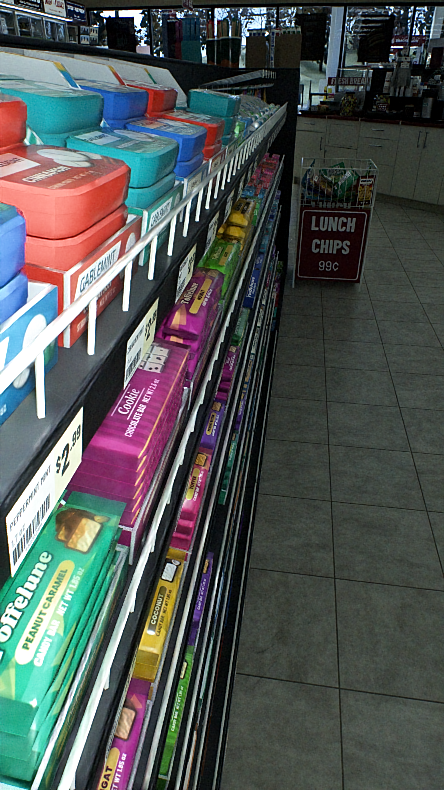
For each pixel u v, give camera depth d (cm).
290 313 308.4
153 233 28.2
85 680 27.1
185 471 44.7
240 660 124.6
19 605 22.1
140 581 34.6
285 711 114.3
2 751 20.3
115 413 34.7
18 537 16.1
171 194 35.7
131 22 919.5
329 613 135.6
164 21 2089.9
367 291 340.5
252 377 137.1
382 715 113.4
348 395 229.0
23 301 17.9
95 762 25.6
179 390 43.5
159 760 42.9
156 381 39.0
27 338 18.0
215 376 58.8
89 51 103.0
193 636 67.1
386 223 501.3
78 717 27.0
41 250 20.9
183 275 36.8
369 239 450.9
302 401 224.7
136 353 27.2
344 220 317.4
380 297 331.3
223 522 92.4
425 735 109.8
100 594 28.5
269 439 201.2
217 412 74.6
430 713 113.7
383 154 562.4
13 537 15.7
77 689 25.4
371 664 123.6
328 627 132.1
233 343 95.4
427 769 104.2
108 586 29.6
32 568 23.8
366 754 106.7
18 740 20.7
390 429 206.8
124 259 23.9
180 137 39.4
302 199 328.6
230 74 293.1
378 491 175.8
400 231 475.2
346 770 104.2
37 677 20.3
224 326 62.6
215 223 48.6
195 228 41.4
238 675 121.4
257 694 117.6
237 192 65.1
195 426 50.1
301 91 949.3
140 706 37.9
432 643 128.1
